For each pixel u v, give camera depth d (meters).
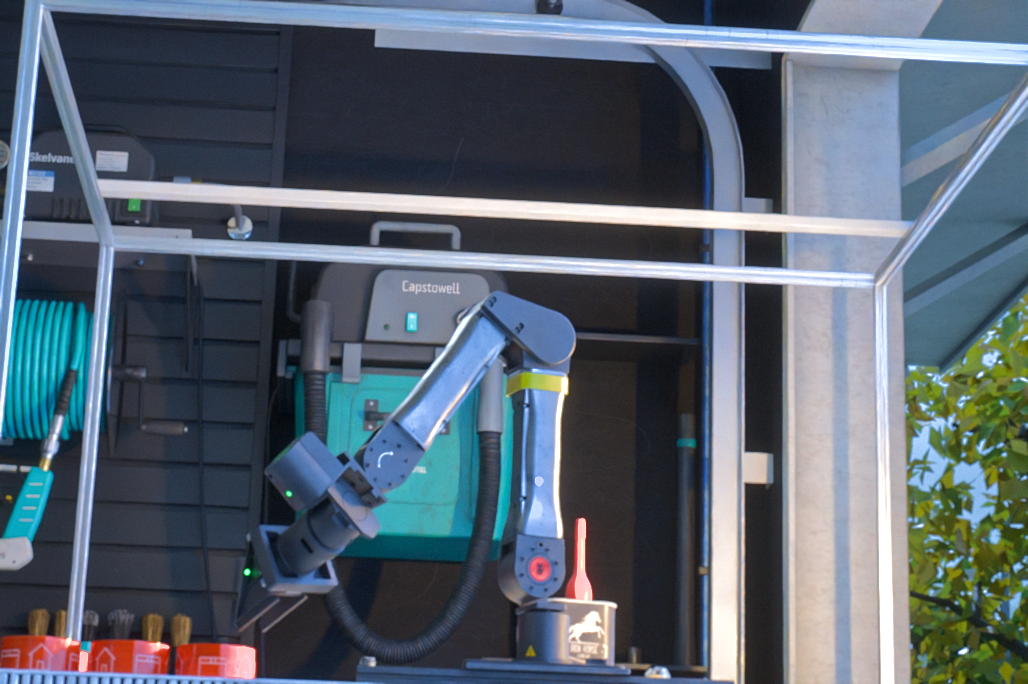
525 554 3.020
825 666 4.335
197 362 4.909
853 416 4.482
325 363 4.551
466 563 4.457
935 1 4.374
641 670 4.709
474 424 4.601
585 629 3.425
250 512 4.822
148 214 4.765
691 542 4.818
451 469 4.582
